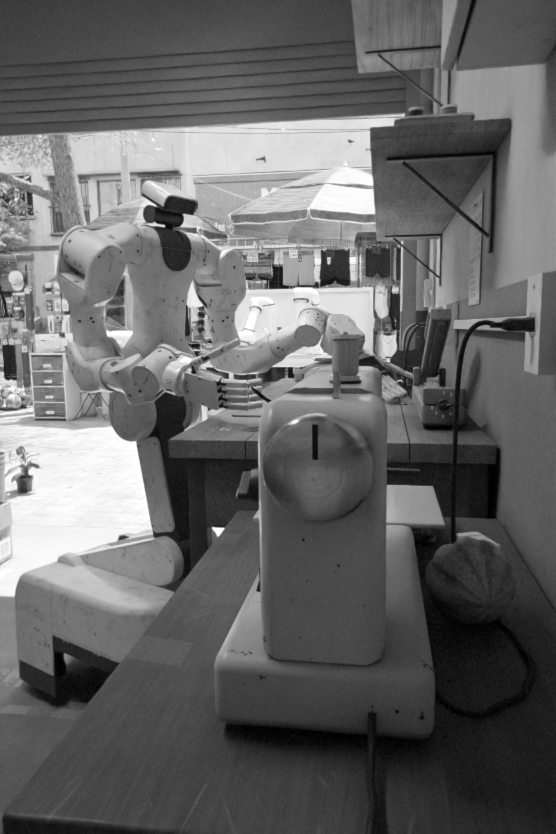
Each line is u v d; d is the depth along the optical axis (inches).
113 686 23.79
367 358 69.98
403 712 19.78
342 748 20.17
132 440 70.19
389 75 106.78
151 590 69.84
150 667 25.05
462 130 42.86
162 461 71.01
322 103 109.59
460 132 42.90
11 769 64.68
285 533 19.79
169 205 66.69
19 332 363.60
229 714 20.67
